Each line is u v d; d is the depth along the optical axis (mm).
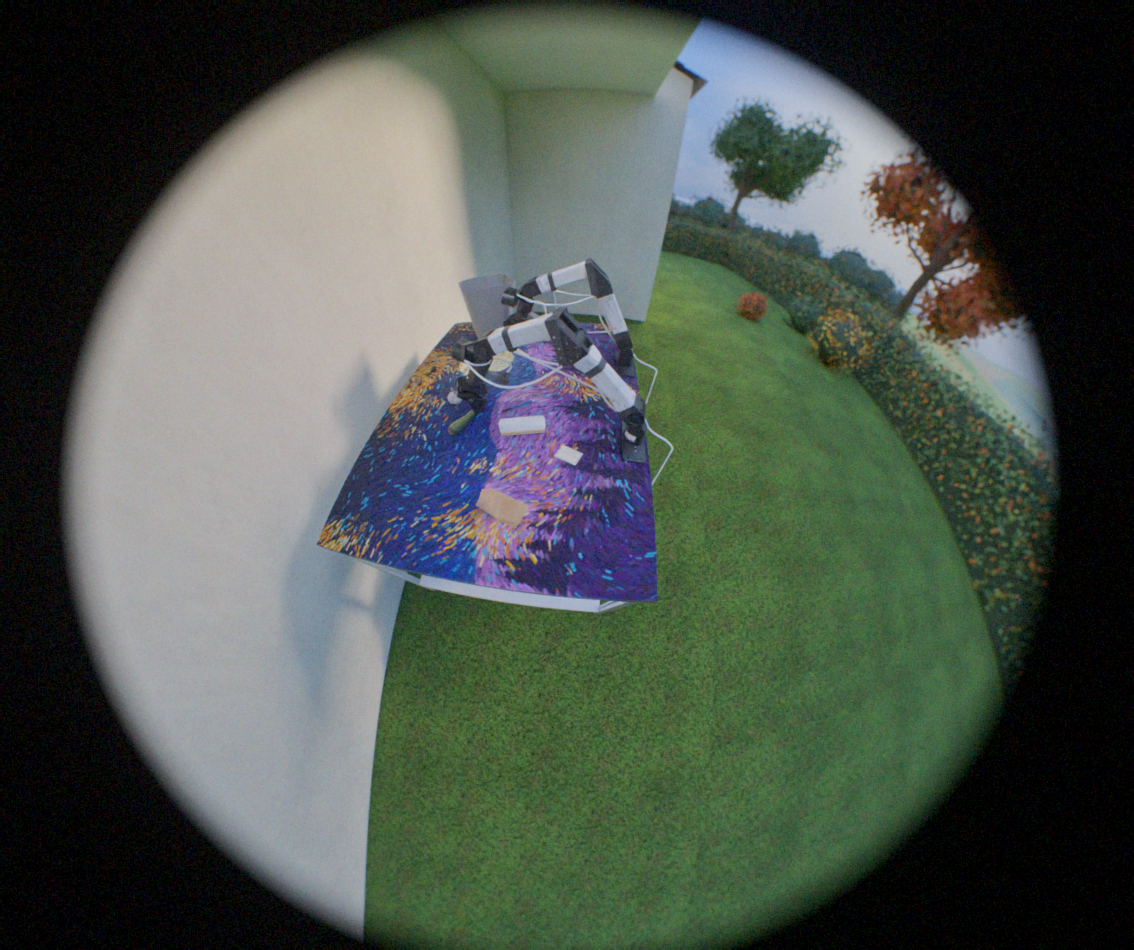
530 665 1197
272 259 349
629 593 568
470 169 1067
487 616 1327
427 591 1380
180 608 240
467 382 733
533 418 811
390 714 981
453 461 756
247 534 464
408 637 1229
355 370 854
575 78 699
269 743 355
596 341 1140
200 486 320
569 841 653
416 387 957
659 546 1552
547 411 868
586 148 1377
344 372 796
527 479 725
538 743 972
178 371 222
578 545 629
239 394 399
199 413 297
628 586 577
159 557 209
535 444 791
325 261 526
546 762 915
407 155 578
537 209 2016
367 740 819
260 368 445
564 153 1439
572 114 1072
